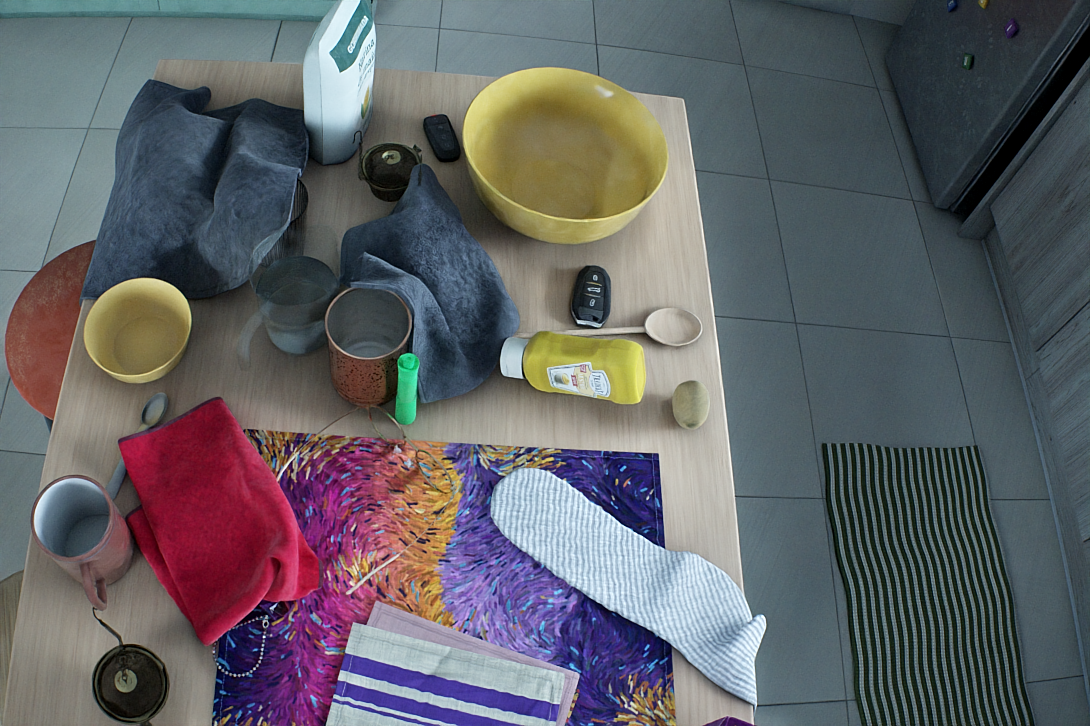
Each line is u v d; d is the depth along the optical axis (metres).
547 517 0.932
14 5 2.238
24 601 0.801
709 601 0.917
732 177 2.444
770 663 1.814
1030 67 2.000
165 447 0.899
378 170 1.058
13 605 1.031
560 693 0.849
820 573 1.929
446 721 0.819
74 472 0.874
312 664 0.827
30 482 1.737
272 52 2.416
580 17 2.671
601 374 0.945
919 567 1.962
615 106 1.134
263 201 0.954
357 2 1.008
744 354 2.171
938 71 2.439
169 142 1.003
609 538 0.933
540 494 0.945
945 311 2.347
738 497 1.989
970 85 2.274
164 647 0.809
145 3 2.297
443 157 1.135
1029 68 2.004
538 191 1.136
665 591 0.910
